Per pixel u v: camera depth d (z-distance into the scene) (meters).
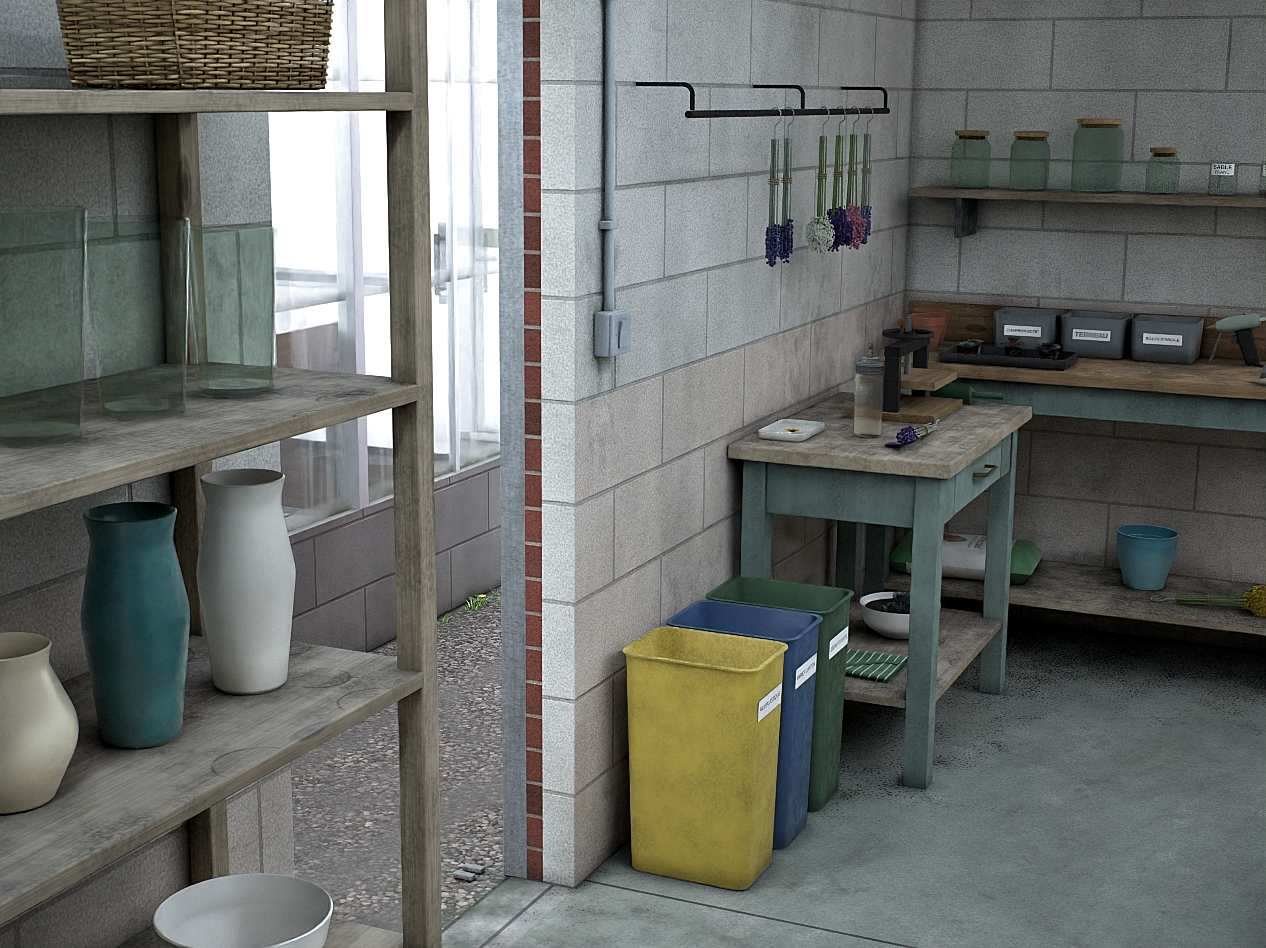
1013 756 4.594
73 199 2.227
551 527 3.663
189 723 2.134
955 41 5.510
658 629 3.957
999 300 5.605
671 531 4.116
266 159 2.581
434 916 2.422
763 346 4.562
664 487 4.053
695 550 4.264
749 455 4.362
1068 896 3.791
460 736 4.710
